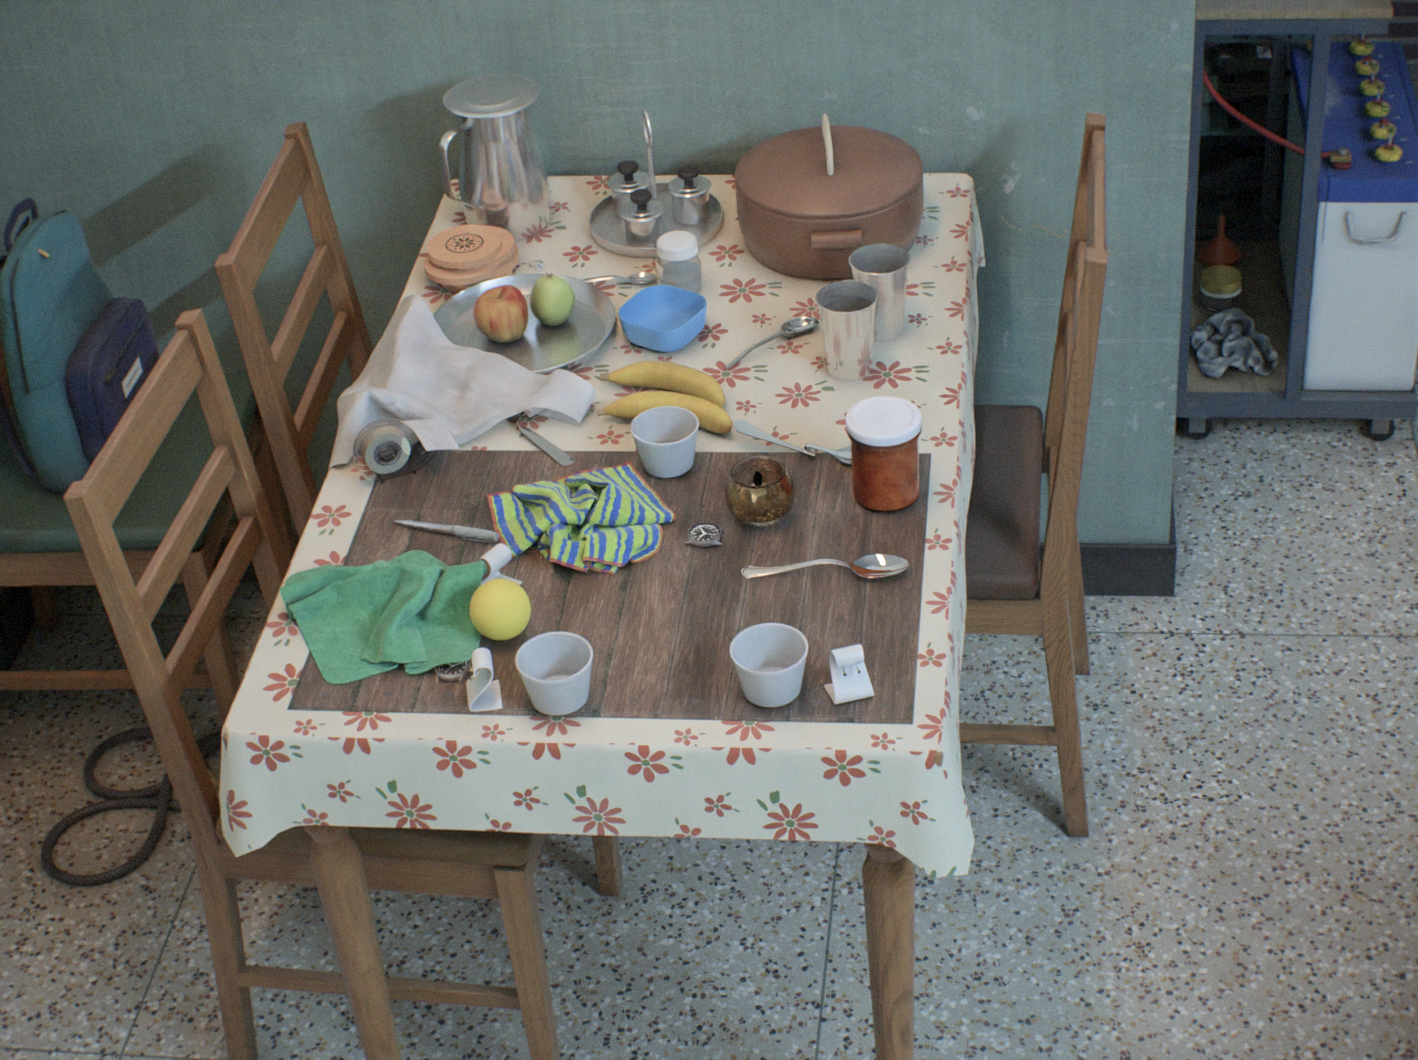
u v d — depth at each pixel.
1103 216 2.869
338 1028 3.119
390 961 3.211
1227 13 3.564
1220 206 4.510
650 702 2.448
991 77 3.247
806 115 3.314
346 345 3.331
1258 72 4.513
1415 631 3.613
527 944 2.799
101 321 3.341
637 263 3.180
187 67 3.380
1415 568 3.738
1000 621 3.098
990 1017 3.055
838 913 3.225
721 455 2.800
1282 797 3.343
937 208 3.243
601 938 3.219
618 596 2.596
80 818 3.478
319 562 2.686
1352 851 3.246
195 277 3.592
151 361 3.437
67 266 3.295
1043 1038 3.019
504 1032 3.094
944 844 2.402
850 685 2.422
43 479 3.334
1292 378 3.930
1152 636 3.651
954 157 3.326
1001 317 3.471
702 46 3.270
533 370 2.979
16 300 3.180
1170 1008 3.043
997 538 3.112
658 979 3.151
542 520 2.658
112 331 3.315
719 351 2.987
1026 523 3.134
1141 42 3.191
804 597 2.571
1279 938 3.127
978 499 3.185
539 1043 2.904
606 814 2.445
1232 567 3.774
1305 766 3.390
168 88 3.404
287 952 3.238
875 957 2.616
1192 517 3.889
